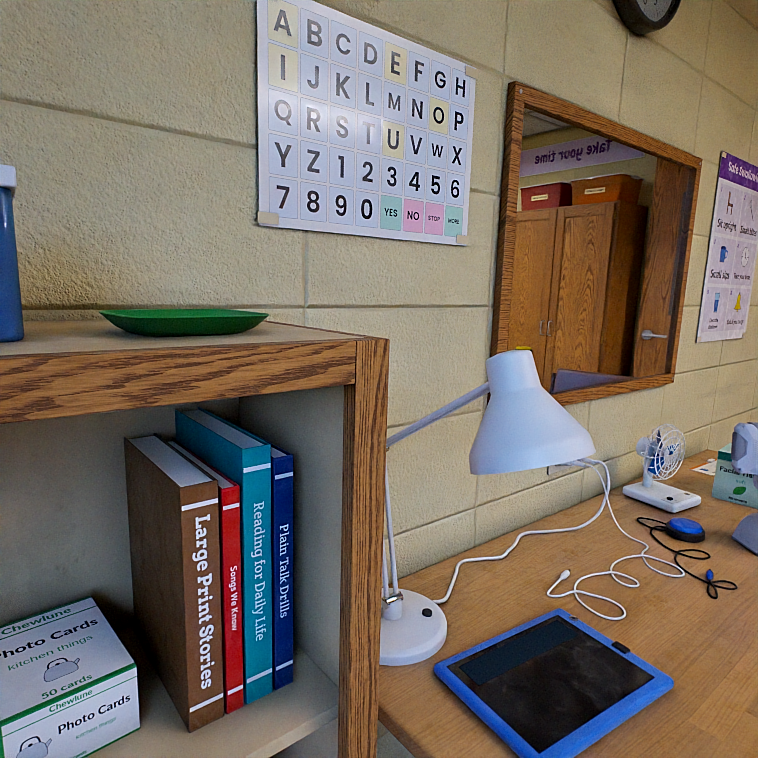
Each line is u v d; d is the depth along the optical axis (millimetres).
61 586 614
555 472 1255
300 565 623
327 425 550
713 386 1810
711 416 1842
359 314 830
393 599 805
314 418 569
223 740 508
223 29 638
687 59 1349
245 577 526
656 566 1026
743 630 838
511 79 960
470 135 912
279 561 548
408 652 742
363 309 833
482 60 909
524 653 745
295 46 692
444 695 687
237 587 522
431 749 606
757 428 1077
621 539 1134
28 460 574
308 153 727
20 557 584
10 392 308
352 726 529
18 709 450
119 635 653
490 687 680
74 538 615
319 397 557
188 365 370
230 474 529
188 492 475
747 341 1951
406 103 817
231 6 639
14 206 538
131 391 349
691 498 1305
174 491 482
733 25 1480
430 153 862
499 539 1118
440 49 848
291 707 550
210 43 631
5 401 307
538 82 1007
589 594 919
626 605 896
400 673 724
